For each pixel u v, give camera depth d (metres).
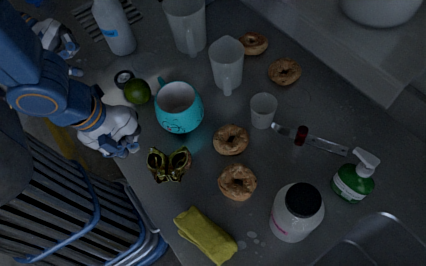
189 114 0.703
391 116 0.766
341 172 0.622
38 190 0.758
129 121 0.500
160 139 0.788
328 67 0.852
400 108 0.727
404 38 0.232
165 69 0.902
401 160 0.711
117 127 0.495
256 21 0.969
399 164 0.707
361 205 0.669
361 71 0.235
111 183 1.340
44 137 1.907
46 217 0.832
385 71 0.219
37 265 1.039
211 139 0.777
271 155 0.743
